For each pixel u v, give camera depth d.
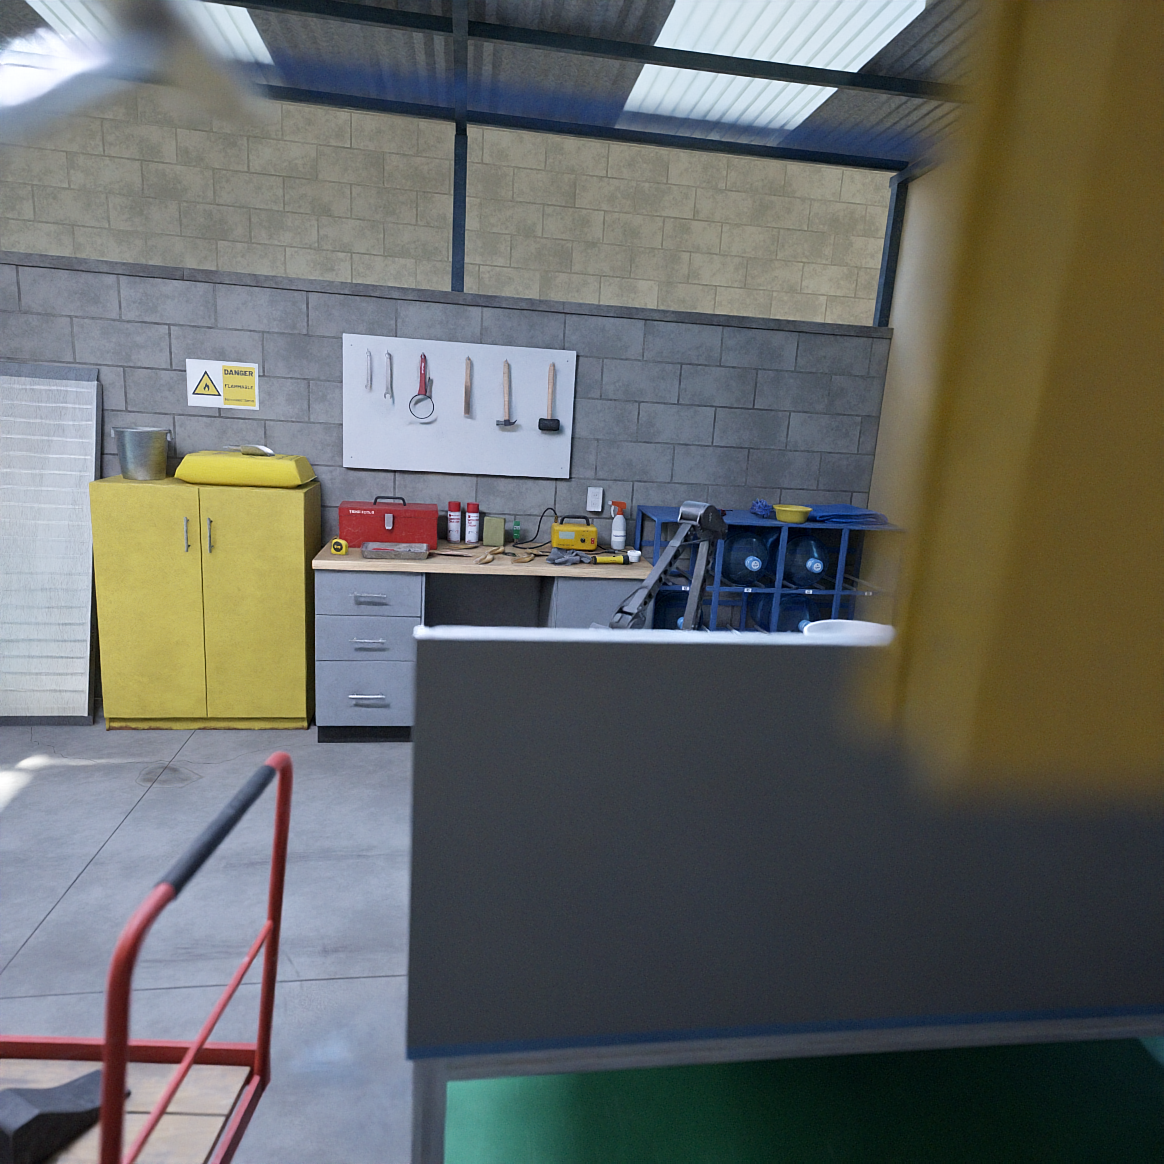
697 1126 1.598
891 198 4.182
